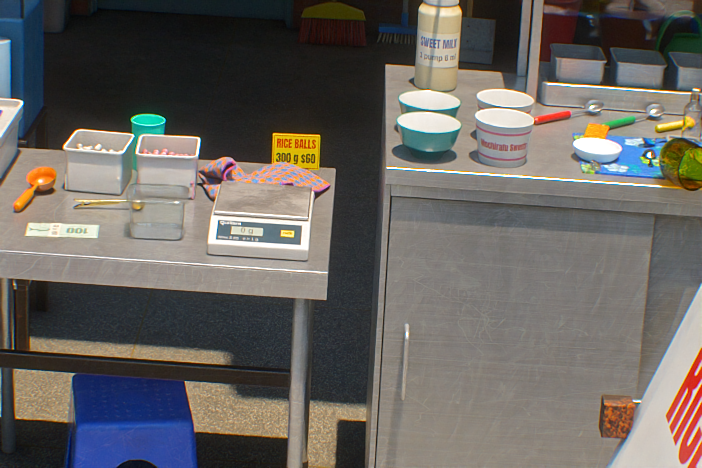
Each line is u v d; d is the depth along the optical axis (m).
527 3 3.807
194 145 3.717
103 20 7.758
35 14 4.434
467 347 3.333
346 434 4.225
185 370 3.405
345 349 4.680
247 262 3.324
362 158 6.181
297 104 6.740
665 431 1.948
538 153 3.352
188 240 3.410
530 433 3.384
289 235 3.358
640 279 3.286
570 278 3.288
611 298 3.298
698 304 2.010
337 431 4.236
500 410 3.371
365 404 4.382
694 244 3.281
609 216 3.250
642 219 3.251
